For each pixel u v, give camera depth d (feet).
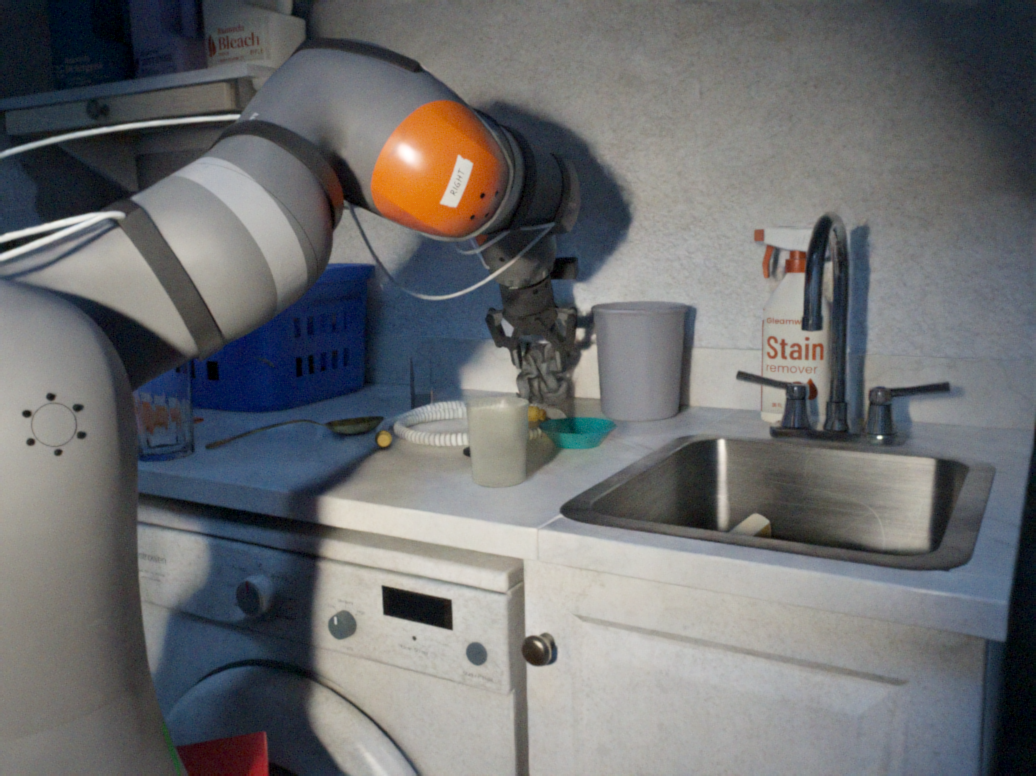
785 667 2.651
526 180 3.556
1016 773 4.279
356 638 3.364
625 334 4.291
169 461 3.855
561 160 3.851
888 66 4.082
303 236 2.428
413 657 3.244
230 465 3.761
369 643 3.336
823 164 4.278
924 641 2.431
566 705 3.016
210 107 4.734
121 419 2.003
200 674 3.863
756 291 4.520
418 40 5.234
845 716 2.569
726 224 4.541
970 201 4.007
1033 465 4.047
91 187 6.628
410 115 2.661
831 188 4.277
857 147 4.195
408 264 5.507
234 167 2.375
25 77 6.164
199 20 5.474
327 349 5.098
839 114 4.211
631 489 3.399
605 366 4.406
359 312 5.312
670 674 2.815
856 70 4.148
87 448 1.909
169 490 3.687
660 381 4.337
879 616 2.397
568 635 2.970
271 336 4.739
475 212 2.805
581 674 2.991
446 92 2.769
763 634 2.647
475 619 3.085
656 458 3.661
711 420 4.368
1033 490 4.062
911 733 2.485
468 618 3.099
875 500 3.683
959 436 3.924
